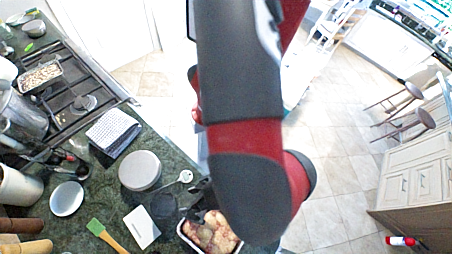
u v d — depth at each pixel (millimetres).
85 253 431
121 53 1932
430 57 2417
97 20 1481
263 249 514
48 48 831
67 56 776
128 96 735
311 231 1381
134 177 505
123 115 614
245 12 120
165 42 2266
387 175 1600
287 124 1970
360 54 3286
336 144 1931
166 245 481
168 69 2148
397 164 1563
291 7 269
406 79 2906
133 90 1883
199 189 415
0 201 356
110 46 1770
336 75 2723
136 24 1842
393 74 3073
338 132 2038
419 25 2522
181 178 579
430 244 1182
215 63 127
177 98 1919
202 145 1195
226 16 122
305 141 1881
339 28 2379
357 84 2702
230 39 121
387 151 1826
